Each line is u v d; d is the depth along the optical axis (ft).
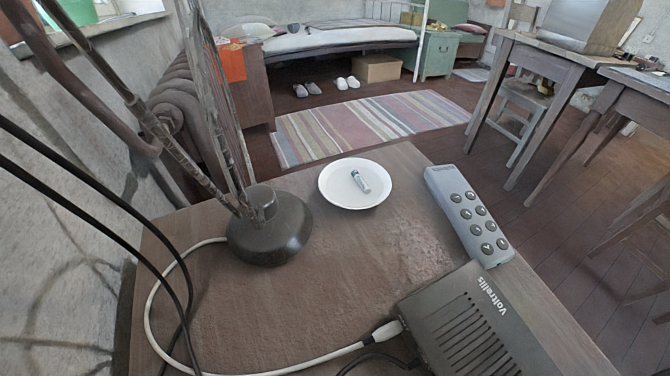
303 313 0.684
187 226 0.913
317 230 0.896
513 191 3.771
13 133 0.208
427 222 0.907
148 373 0.529
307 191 1.036
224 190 1.936
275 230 0.785
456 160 4.366
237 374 0.554
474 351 0.487
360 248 0.839
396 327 0.578
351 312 0.684
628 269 2.534
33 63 0.601
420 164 1.150
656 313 2.039
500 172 4.128
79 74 0.871
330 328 0.652
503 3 7.317
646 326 1.961
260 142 4.882
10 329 0.375
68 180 0.726
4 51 0.483
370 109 5.771
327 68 8.306
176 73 1.597
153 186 1.521
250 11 6.696
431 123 5.298
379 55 7.398
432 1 8.133
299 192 1.033
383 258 0.809
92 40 0.994
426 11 5.442
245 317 0.671
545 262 2.783
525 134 3.633
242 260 0.777
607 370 0.470
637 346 1.835
